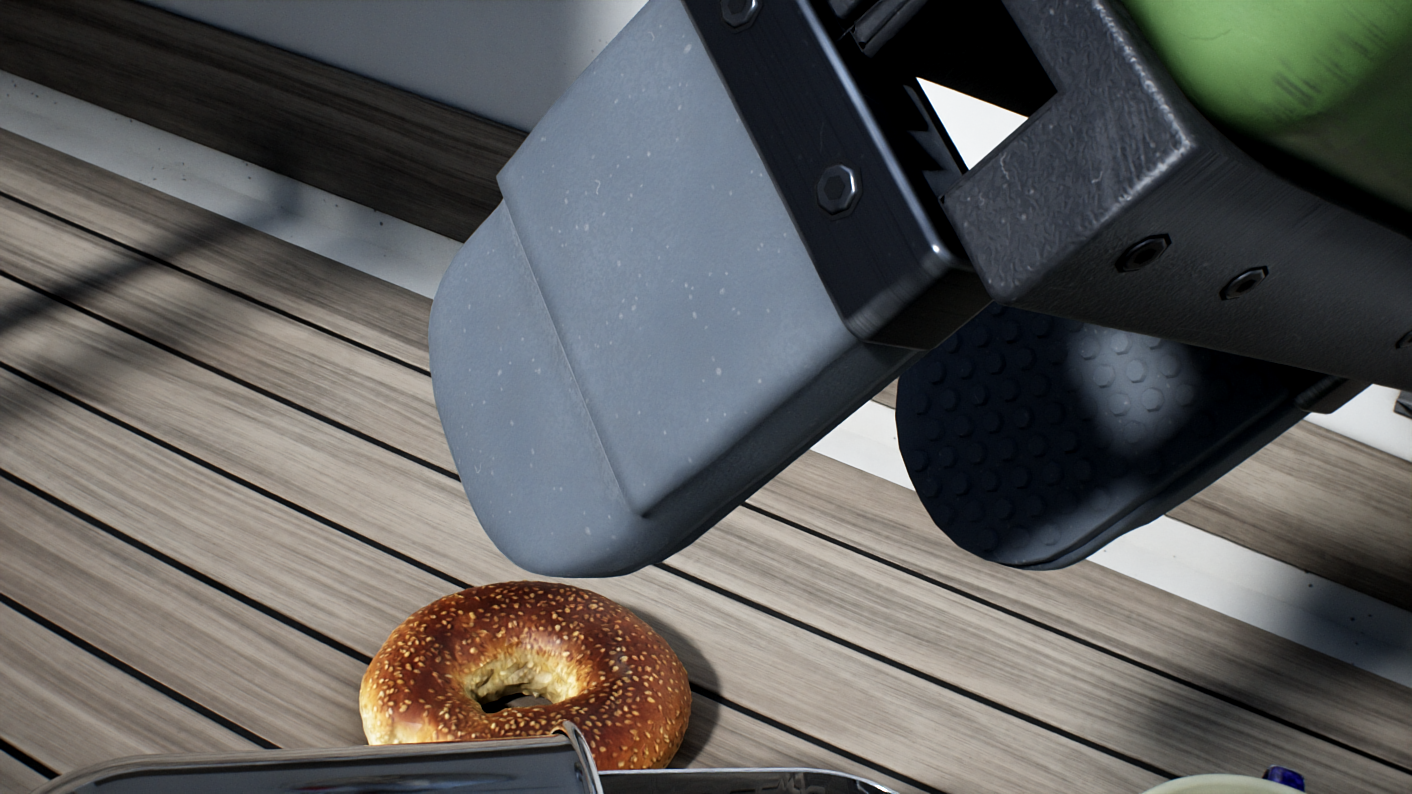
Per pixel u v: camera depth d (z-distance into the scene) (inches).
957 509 8.67
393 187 30.49
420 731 20.69
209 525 24.19
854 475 27.55
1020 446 8.43
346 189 31.00
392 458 26.13
